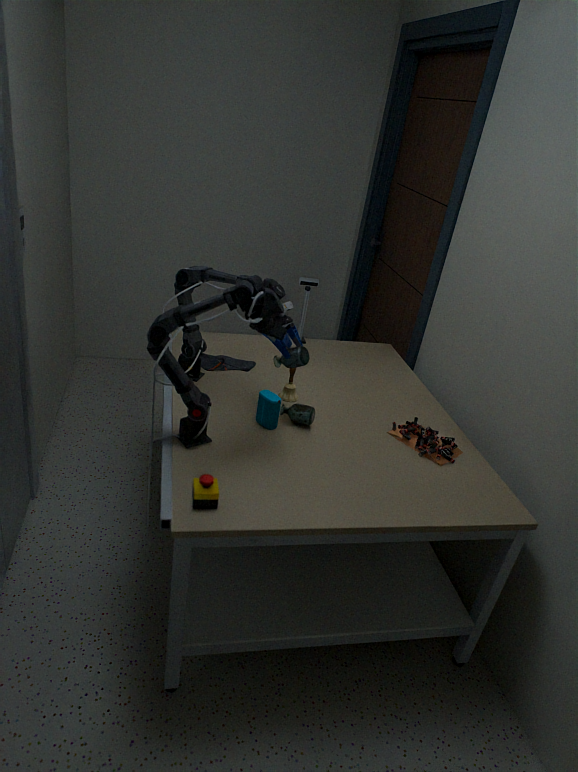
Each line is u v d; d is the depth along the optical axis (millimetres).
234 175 3309
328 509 1585
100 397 3250
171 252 3458
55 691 1700
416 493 1718
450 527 1609
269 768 1599
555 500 1727
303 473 1720
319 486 1674
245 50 3005
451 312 2387
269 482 1654
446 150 2632
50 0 2444
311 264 3678
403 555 2132
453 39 2472
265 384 2210
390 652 2008
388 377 2450
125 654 1843
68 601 1990
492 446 2059
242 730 1683
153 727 1651
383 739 1724
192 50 2957
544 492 1777
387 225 3284
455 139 2554
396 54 3035
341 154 3371
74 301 3489
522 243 1937
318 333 3942
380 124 3266
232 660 1884
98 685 1737
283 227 3520
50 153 2584
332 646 1993
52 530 2278
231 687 1798
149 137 3120
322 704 1795
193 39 2934
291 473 1711
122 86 2975
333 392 2239
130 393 3343
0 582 1977
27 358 2167
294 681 1851
